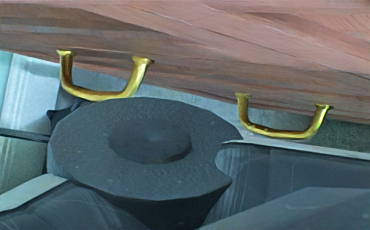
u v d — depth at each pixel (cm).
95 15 51.0
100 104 9.0
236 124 147.0
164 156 8.1
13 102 185.4
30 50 94.8
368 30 35.9
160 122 8.6
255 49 50.0
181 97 159.2
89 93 78.9
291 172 8.0
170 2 29.5
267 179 8.0
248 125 98.6
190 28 45.8
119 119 8.7
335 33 41.7
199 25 43.8
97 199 7.5
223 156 8.2
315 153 8.4
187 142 8.3
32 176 190.2
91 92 78.8
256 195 7.9
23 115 186.9
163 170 7.9
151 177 7.8
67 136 8.3
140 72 74.0
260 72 65.6
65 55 83.2
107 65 97.2
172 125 8.6
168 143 8.3
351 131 128.1
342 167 8.1
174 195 7.6
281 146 8.4
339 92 71.5
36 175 190.9
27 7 55.7
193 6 37.5
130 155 8.0
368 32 36.1
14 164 186.8
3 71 183.9
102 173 7.8
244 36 44.8
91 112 8.8
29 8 55.7
